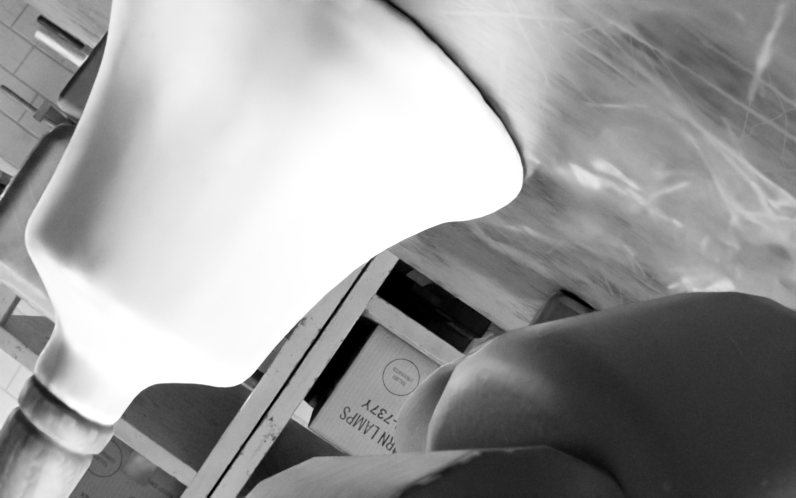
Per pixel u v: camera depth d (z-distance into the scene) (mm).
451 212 130
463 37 95
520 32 85
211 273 111
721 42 63
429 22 97
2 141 4196
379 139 109
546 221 142
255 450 1273
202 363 116
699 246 106
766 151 73
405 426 72
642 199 105
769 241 90
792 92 62
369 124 107
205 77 106
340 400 1396
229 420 1906
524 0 78
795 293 98
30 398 120
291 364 1290
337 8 97
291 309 123
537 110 101
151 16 109
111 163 111
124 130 111
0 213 188
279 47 102
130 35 112
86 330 116
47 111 3707
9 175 3779
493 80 101
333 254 121
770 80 63
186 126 107
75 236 110
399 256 293
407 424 71
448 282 277
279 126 106
